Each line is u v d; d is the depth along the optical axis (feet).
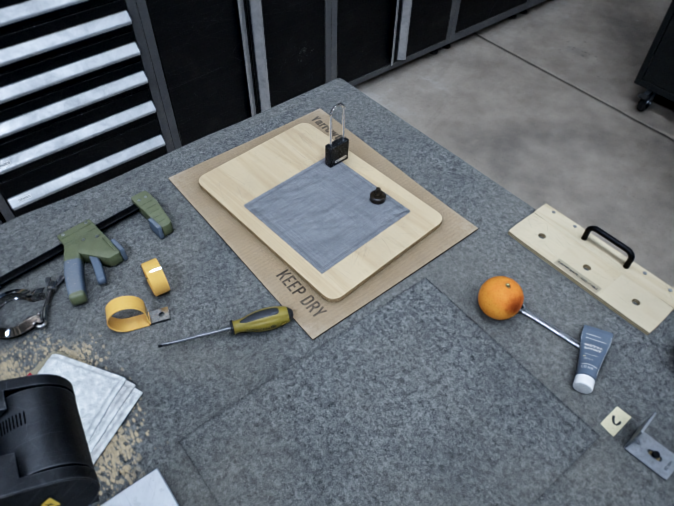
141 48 6.224
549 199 7.512
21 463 1.203
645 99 8.491
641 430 2.479
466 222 3.545
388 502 2.438
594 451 2.612
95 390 2.697
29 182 6.354
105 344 2.959
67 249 3.275
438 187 3.784
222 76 7.156
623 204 7.467
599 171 7.898
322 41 7.872
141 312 3.095
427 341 2.975
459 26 9.650
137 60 6.287
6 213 6.401
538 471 2.533
